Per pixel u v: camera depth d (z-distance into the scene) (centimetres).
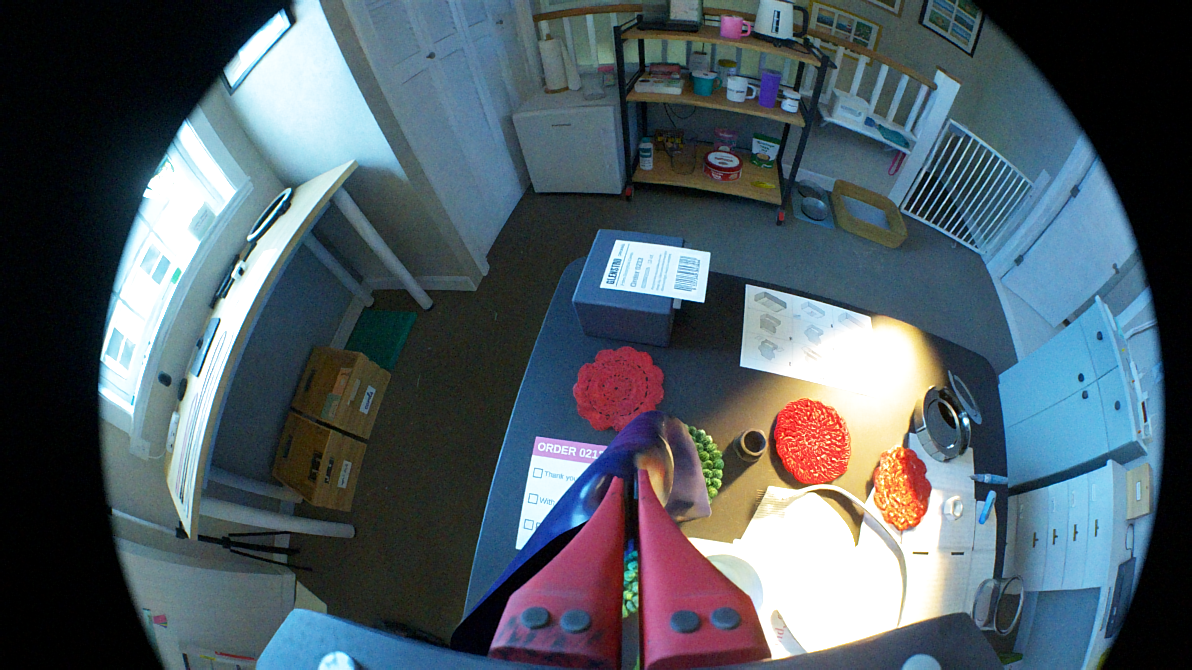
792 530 35.1
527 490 38.3
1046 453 70.0
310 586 100.5
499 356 128.8
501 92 106.7
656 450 16.4
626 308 36.7
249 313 49.3
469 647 13.4
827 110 104.5
